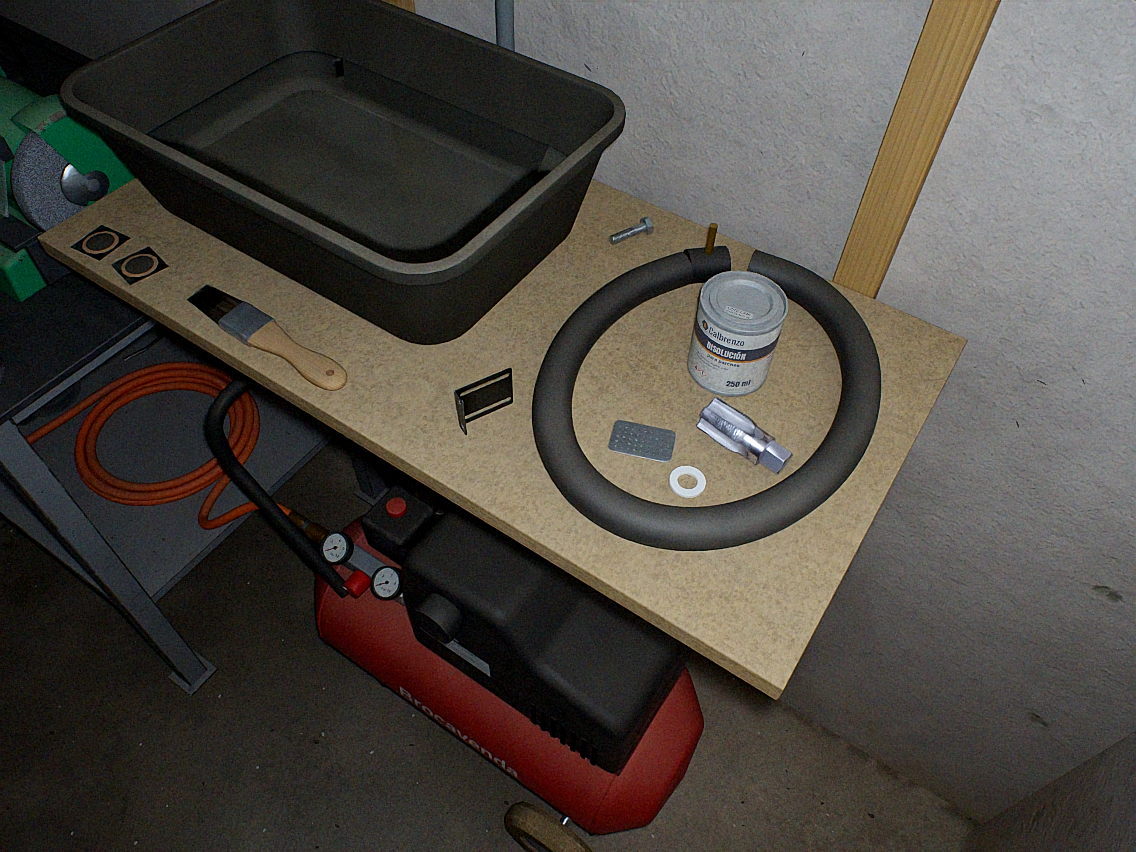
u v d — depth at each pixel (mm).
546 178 729
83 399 1583
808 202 856
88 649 1622
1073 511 922
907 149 734
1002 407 885
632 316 827
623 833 1450
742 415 717
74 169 957
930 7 652
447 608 1021
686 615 635
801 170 836
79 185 969
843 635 1335
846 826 1466
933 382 785
